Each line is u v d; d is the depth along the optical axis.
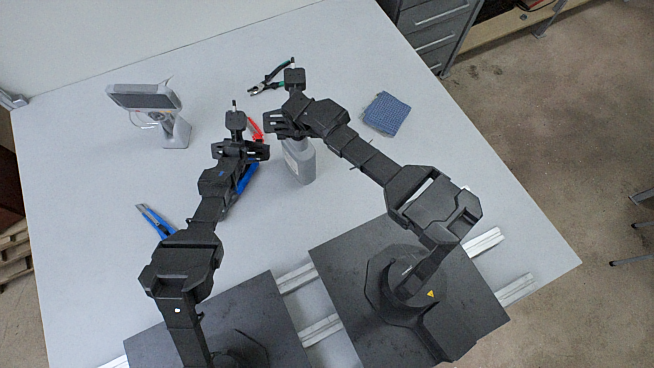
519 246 0.950
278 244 0.941
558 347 1.628
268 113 0.728
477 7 1.800
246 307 0.829
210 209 0.622
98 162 1.034
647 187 1.980
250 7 1.218
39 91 1.124
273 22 1.284
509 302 0.850
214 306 0.829
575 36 2.462
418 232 0.482
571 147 2.082
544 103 2.214
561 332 1.655
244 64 1.199
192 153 1.052
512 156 2.049
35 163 1.029
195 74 1.177
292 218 0.972
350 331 0.811
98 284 0.890
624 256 1.813
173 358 0.782
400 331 0.813
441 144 1.080
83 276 0.897
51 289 0.883
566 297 1.722
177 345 0.537
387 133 1.089
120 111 1.110
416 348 0.799
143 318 0.858
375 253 0.888
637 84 2.291
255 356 0.779
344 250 0.890
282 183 1.016
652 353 1.624
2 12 0.896
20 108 1.108
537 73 2.315
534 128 2.133
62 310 0.863
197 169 1.030
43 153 1.043
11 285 1.701
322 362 0.825
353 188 1.013
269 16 1.287
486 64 2.340
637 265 1.794
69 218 0.961
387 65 1.208
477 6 1.792
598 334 1.655
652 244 1.842
